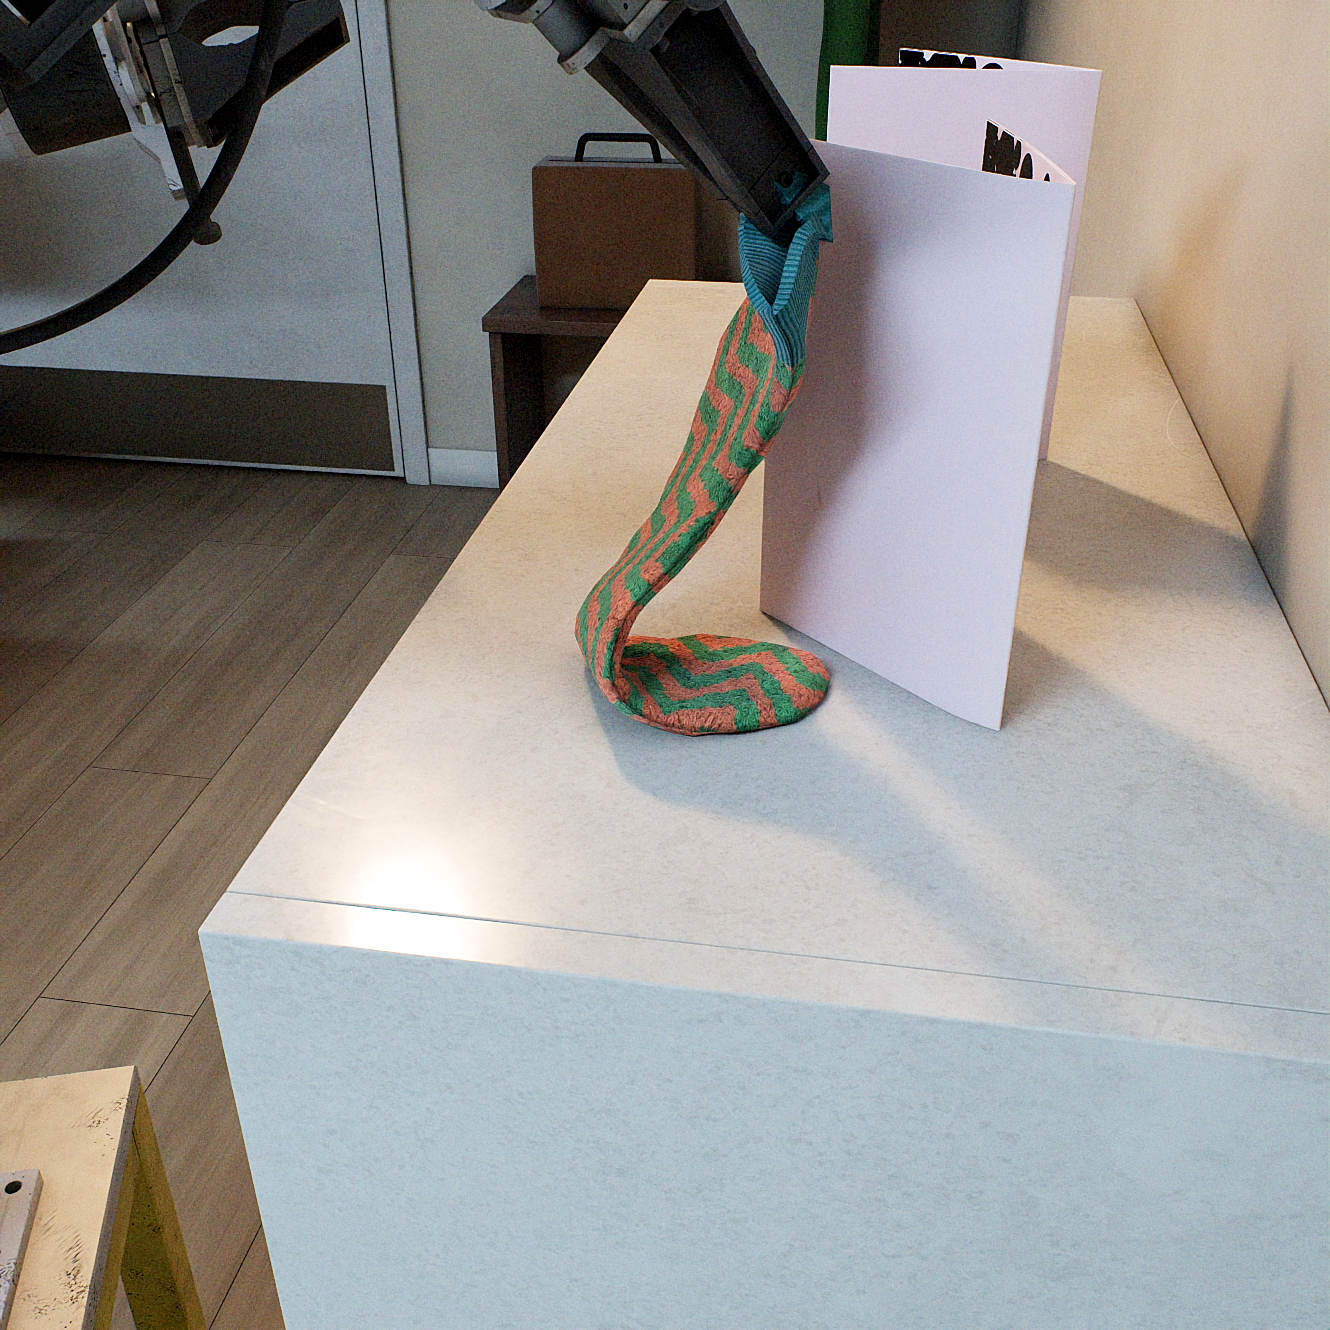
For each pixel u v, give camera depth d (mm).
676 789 444
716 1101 384
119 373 2912
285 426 2907
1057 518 628
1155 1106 358
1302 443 543
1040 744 466
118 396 2939
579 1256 427
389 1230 437
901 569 479
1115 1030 351
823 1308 420
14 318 2891
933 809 434
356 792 443
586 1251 425
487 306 2702
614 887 401
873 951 377
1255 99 662
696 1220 410
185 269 2773
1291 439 558
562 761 458
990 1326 411
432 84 2513
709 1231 411
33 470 2983
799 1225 403
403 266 2678
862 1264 407
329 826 427
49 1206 769
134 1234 886
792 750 463
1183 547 601
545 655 520
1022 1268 396
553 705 489
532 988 375
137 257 2778
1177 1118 359
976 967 371
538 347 2679
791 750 463
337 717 2104
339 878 405
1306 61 581
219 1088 1462
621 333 883
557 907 394
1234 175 693
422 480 2899
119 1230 793
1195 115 800
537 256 2409
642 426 735
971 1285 404
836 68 621
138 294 2817
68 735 2063
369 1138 417
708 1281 423
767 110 396
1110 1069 354
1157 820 428
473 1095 399
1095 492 654
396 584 2497
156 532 2699
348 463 2925
